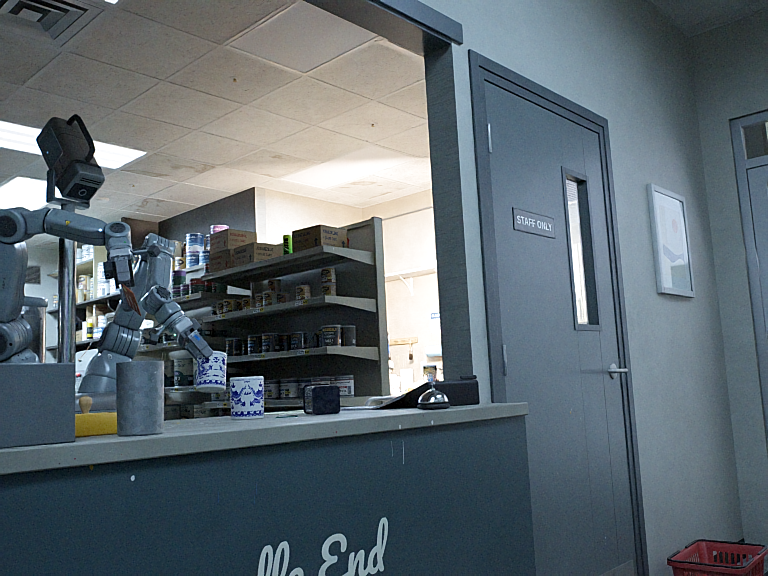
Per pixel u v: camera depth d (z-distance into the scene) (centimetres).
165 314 206.7
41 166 587.2
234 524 132.3
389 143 573.0
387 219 746.7
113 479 116.8
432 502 172.9
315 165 619.1
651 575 292.1
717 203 395.5
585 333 276.8
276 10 362.8
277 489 140.3
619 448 285.3
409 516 166.5
